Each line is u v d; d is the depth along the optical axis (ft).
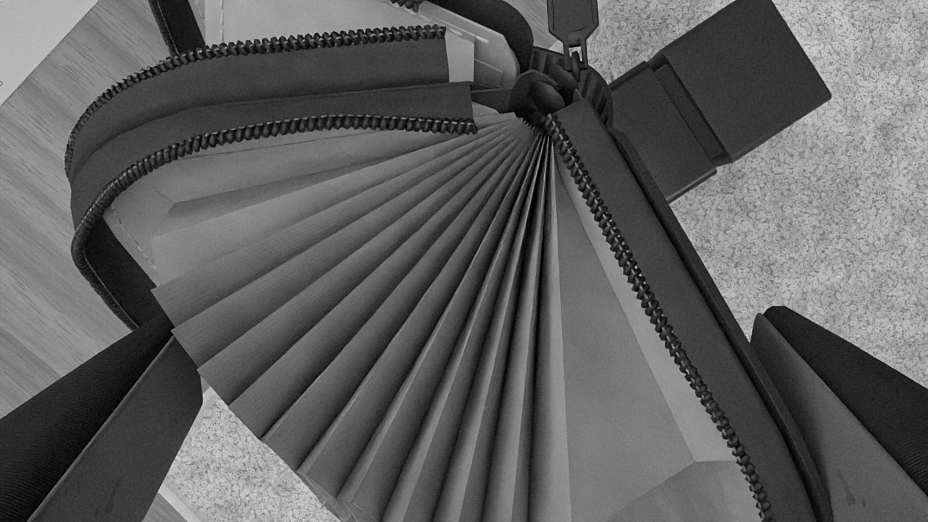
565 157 0.333
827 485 0.289
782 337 0.333
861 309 1.181
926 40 1.164
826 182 1.174
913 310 1.180
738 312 1.184
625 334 0.348
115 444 0.279
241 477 1.206
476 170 0.363
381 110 0.331
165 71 0.342
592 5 0.358
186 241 0.348
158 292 0.330
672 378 0.337
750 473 0.298
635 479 0.317
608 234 0.320
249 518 1.209
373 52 0.341
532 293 0.334
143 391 0.304
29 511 0.237
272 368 0.317
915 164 1.171
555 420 0.317
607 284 0.356
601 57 1.172
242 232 0.354
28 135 1.205
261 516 1.208
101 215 0.364
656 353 0.342
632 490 0.314
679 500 0.402
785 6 1.165
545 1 1.184
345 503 0.343
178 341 0.343
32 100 1.202
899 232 1.175
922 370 1.183
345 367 0.327
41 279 1.213
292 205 0.355
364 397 0.317
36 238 1.211
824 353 0.315
